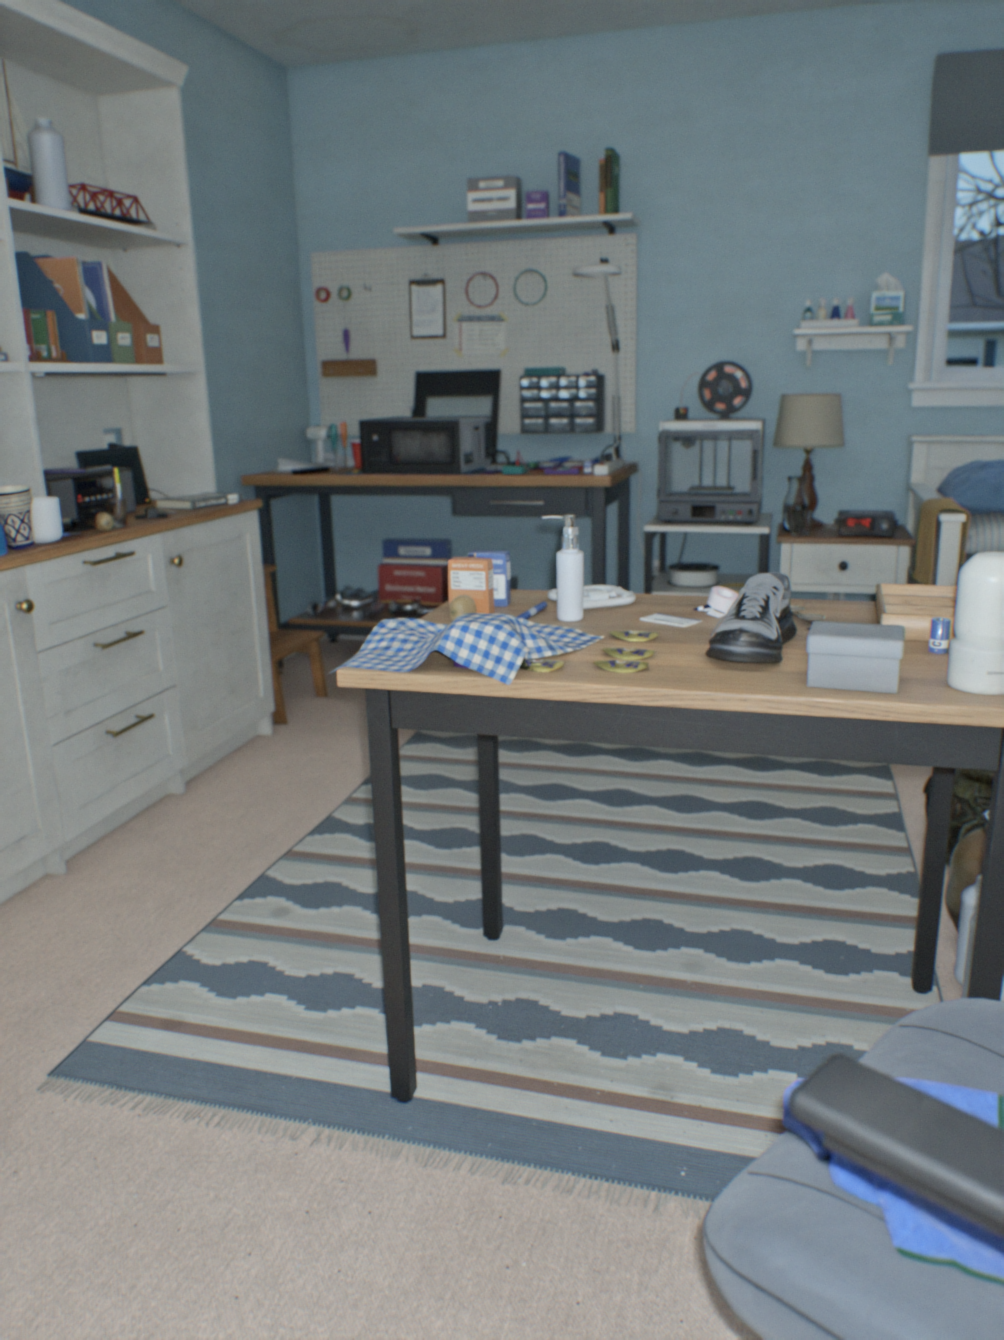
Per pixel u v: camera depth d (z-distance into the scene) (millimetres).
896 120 3670
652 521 3915
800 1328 776
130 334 2889
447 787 2986
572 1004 1927
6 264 2395
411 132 4138
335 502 4654
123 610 2650
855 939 2127
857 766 3074
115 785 2667
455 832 2683
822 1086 655
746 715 1350
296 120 4249
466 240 4193
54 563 2390
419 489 3843
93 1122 1642
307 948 2139
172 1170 1537
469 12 3624
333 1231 1420
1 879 2274
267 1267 1362
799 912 2241
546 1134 1591
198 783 3070
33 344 2539
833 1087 654
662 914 2246
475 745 3331
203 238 3692
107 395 3187
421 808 2841
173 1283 1338
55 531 2395
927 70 3603
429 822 2748
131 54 2754
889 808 2770
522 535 4458
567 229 4057
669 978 2003
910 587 1760
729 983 1981
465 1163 1542
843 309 3883
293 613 4528
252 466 4119
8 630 2268
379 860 1553
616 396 4102
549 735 1433
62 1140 1603
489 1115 1636
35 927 2253
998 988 1346
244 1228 1427
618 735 1405
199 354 3186
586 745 3306
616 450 4182
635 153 3935
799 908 2257
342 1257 1376
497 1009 1917
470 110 4055
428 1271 1351
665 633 1625
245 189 3949
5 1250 1393
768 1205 846
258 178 4038
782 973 2011
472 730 1463
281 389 4315
